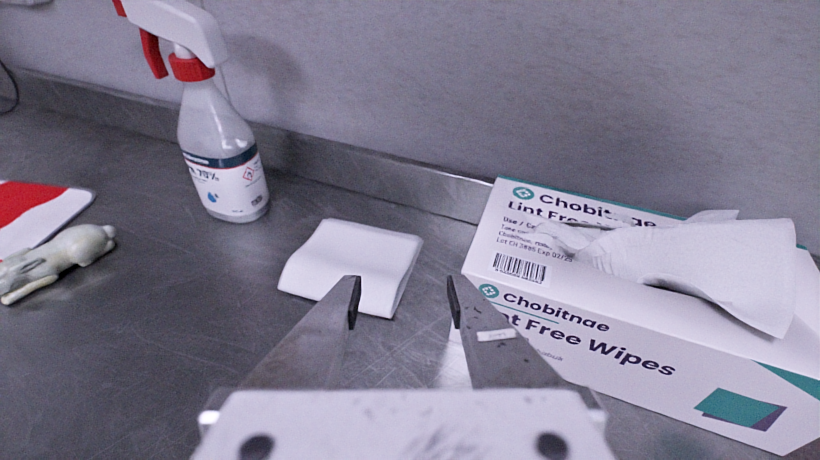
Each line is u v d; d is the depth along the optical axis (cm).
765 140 33.2
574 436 7.6
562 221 32.5
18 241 40.6
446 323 35.2
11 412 28.3
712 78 31.9
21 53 62.7
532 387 10.8
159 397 29.4
